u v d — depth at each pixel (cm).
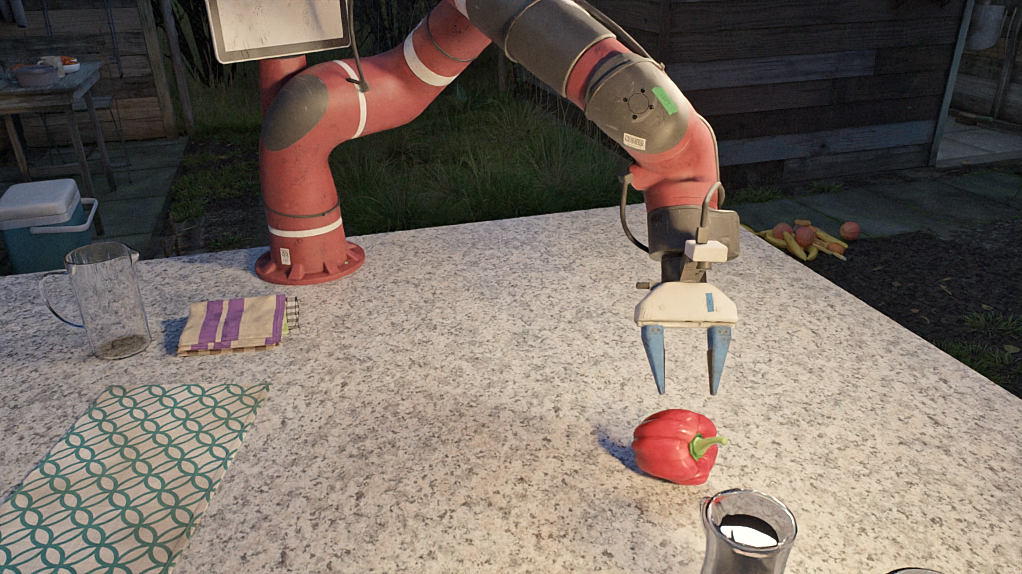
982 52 520.8
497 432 94.2
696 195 85.2
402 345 114.7
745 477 85.6
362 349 113.8
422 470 87.7
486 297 129.4
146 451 91.7
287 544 77.4
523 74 561.7
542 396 101.3
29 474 88.2
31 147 503.5
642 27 368.0
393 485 85.4
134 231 360.0
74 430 95.9
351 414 98.3
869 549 75.4
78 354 114.1
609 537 77.5
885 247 325.8
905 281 294.2
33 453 92.1
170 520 80.7
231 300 122.0
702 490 83.7
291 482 86.2
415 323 121.2
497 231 158.3
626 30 386.7
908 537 76.8
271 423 96.8
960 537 76.7
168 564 75.0
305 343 115.8
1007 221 351.1
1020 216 356.5
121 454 91.2
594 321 120.7
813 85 388.3
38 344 117.2
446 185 414.5
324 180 133.7
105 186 427.6
